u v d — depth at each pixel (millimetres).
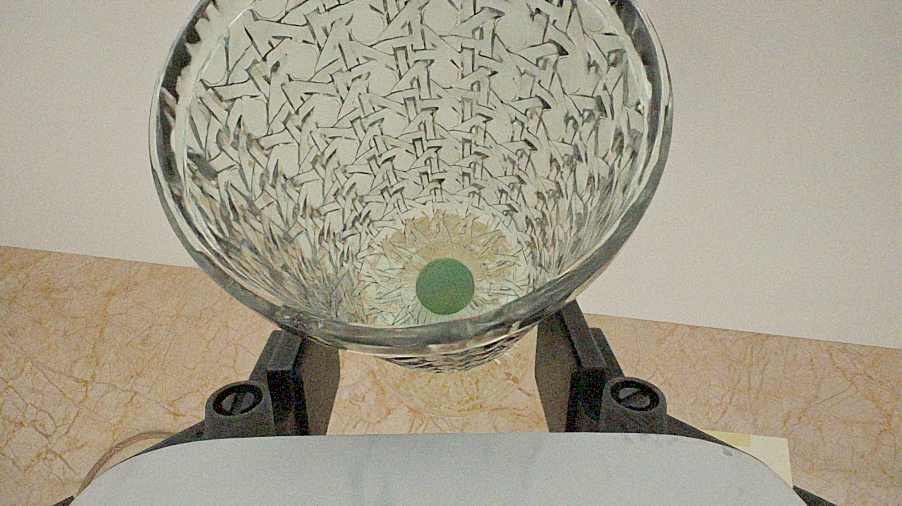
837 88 226
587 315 551
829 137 255
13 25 265
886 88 222
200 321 580
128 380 561
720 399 511
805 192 299
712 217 338
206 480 73
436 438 79
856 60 212
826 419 497
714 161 285
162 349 571
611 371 127
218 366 560
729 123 256
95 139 361
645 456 77
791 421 499
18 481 531
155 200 442
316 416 129
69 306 598
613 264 428
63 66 290
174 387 555
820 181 288
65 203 478
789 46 210
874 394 502
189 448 78
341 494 70
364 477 73
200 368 560
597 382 117
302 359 119
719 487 72
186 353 567
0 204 504
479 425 518
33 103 330
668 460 76
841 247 350
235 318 578
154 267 609
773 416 501
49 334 587
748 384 514
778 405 505
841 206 307
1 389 568
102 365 569
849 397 503
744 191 307
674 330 538
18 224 551
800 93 232
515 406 522
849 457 484
